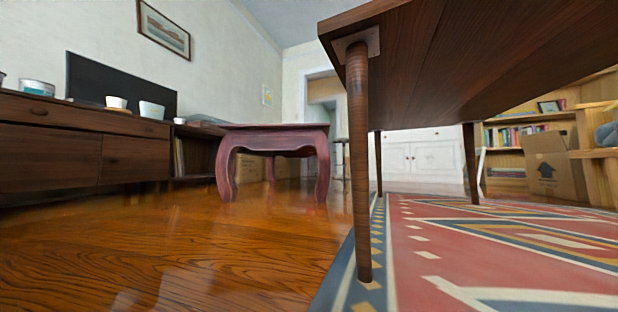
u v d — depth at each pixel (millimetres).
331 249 428
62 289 349
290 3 2837
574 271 402
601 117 1169
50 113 1006
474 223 651
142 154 1278
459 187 1808
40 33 1306
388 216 696
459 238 510
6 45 1222
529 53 410
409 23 301
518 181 2119
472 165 957
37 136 977
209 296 289
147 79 1707
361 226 310
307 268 351
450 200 1068
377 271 338
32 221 821
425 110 756
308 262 372
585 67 493
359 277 310
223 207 877
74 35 1405
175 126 1478
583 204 1179
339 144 4749
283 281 315
